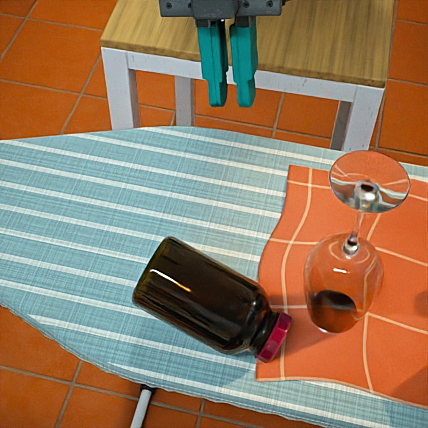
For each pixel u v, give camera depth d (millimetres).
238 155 958
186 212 901
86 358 793
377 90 1048
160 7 571
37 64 2364
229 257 861
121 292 831
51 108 2245
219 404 1681
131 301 824
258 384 766
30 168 940
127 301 824
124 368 778
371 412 749
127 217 895
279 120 2226
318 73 1045
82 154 955
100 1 2562
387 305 824
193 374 772
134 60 1100
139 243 872
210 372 774
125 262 856
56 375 1719
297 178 934
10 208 901
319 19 1110
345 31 1094
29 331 1787
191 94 1726
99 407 1673
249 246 871
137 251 865
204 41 588
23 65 2360
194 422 1655
